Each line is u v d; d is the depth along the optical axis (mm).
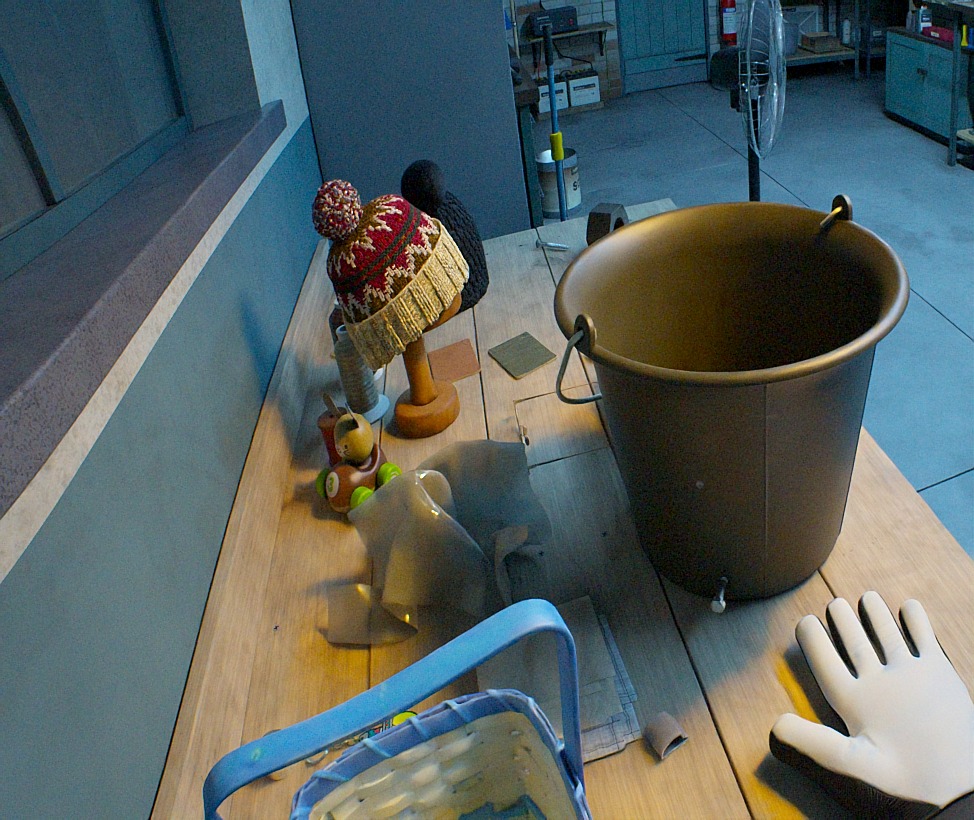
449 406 924
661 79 6604
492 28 1443
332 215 769
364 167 1457
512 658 617
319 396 1013
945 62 4539
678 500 617
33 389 357
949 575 675
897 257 649
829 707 575
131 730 427
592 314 679
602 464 850
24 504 367
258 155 900
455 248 877
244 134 863
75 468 423
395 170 1484
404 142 1469
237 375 787
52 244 584
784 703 582
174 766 450
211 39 952
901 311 574
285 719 576
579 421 922
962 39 4451
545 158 4171
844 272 717
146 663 465
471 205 1575
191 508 600
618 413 615
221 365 739
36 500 378
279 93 1145
